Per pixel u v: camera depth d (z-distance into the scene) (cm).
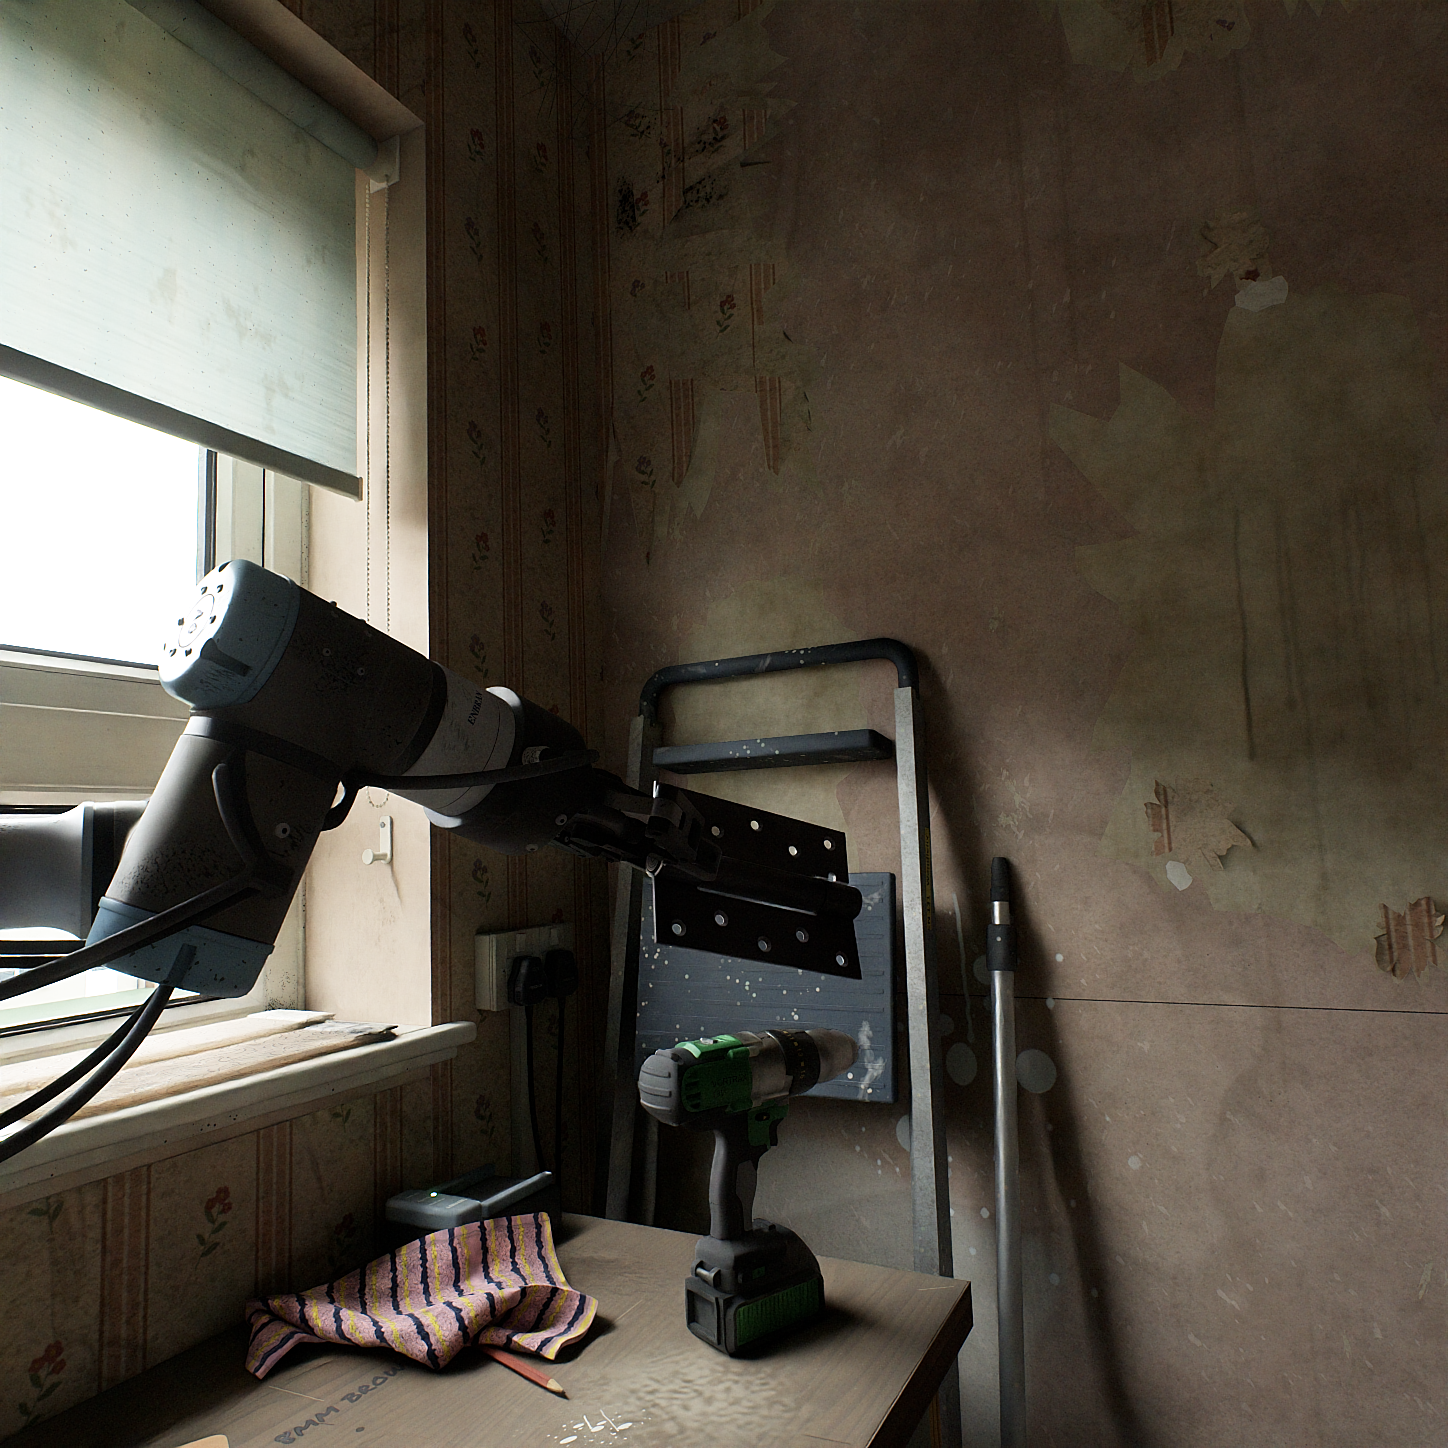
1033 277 117.2
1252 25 108.2
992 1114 111.7
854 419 126.5
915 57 126.6
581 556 139.4
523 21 138.3
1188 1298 101.3
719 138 139.4
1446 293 97.8
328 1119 94.5
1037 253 117.2
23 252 84.4
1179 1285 101.7
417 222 118.0
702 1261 78.4
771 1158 123.7
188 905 35.0
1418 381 98.3
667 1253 94.7
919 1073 104.4
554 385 137.3
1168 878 105.2
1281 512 103.0
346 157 116.4
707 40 141.5
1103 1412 104.0
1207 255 108.3
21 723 92.6
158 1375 76.1
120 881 36.9
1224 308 107.2
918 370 123.0
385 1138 100.3
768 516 131.1
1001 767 114.3
